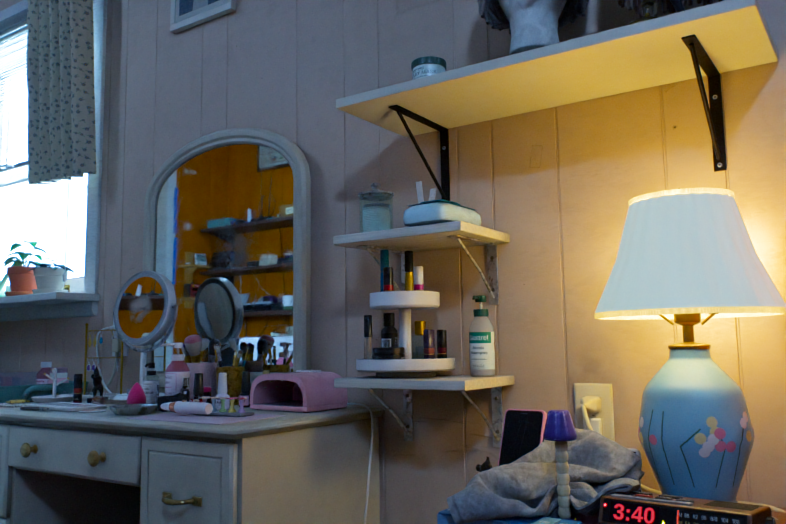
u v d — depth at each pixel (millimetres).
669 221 1061
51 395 1870
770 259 1192
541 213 1425
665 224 1061
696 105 1279
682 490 1047
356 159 1695
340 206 1709
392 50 1664
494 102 1394
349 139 1712
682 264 1024
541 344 1401
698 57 1179
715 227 1041
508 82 1289
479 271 1421
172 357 1661
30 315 2375
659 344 1279
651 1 1213
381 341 1502
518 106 1420
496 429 1434
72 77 2173
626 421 1299
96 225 2223
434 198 1524
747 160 1225
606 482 1103
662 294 1017
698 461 1025
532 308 1418
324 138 1756
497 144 1492
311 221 1756
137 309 1832
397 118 1484
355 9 1737
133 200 2152
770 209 1199
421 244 1459
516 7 1296
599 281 1348
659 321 1282
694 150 1274
